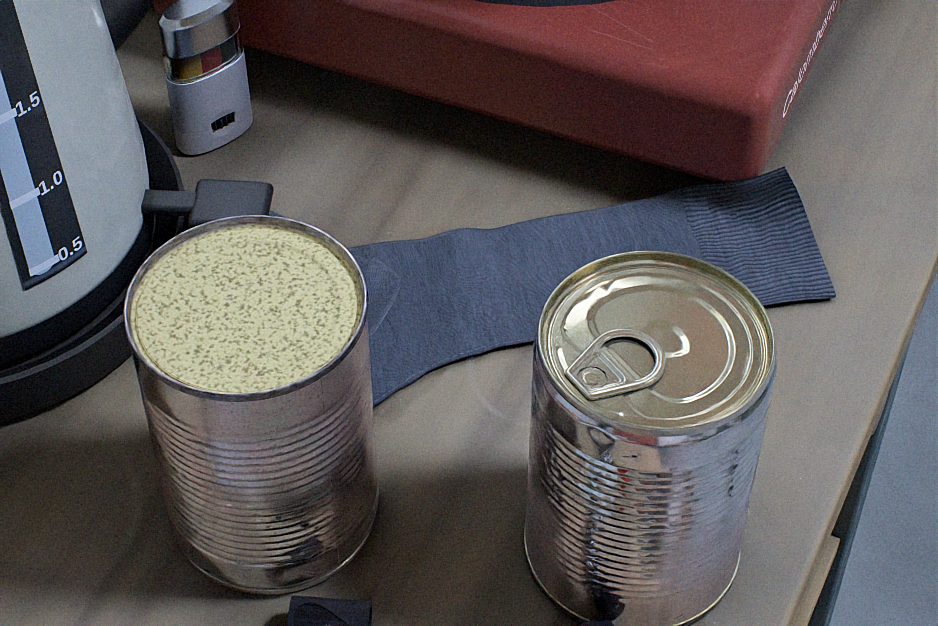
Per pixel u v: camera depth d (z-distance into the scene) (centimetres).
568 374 52.8
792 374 67.0
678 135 70.2
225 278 55.7
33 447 64.7
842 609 153.3
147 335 54.0
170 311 54.7
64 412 65.8
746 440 53.1
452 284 69.2
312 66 78.9
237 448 54.1
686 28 70.4
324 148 75.3
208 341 53.9
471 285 69.1
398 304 69.0
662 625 58.9
